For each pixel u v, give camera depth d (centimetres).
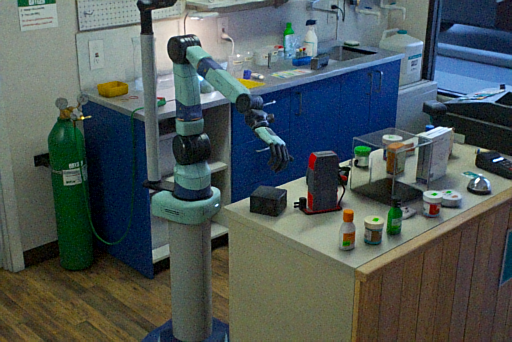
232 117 384.9
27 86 361.4
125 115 356.2
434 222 238.0
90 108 379.4
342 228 217.3
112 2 379.2
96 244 414.0
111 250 402.7
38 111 369.3
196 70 259.9
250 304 251.4
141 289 370.0
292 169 430.7
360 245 222.6
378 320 223.7
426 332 248.0
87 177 401.1
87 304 356.7
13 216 375.0
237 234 246.5
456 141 311.2
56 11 360.6
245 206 248.7
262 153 408.6
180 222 280.1
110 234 398.8
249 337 256.8
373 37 541.4
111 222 394.5
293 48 472.5
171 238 289.7
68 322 342.2
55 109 375.7
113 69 392.2
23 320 343.7
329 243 223.6
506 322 294.4
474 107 304.7
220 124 392.2
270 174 418.3
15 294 365.1
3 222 376.1
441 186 266.2
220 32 436.6
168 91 383.8
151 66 275.0
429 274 237.9
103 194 393.0
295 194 258.5
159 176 293.1
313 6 487.4
